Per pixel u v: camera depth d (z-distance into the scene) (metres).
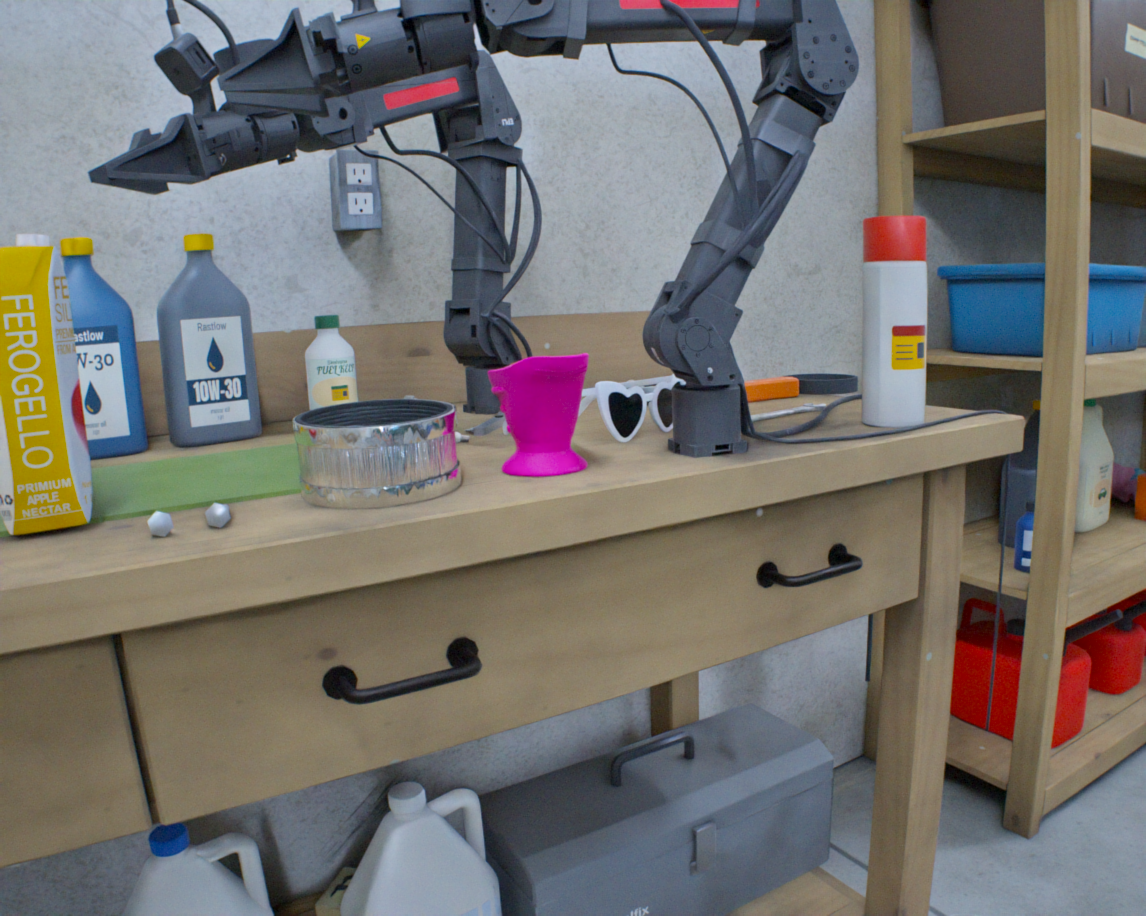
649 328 0.753
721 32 0.702
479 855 0.965
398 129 1.157
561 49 0.704
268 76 0.616
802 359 1.630
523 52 0.694
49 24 0.904
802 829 1.169
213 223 1.047
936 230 1.793
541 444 0.694
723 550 0.779
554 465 0.692
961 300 1.644
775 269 1.561
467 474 0.709
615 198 1.360
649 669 0.754
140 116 0.978
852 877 1.491
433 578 0.631
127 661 0.523
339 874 1.139
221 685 0.556
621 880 1.002
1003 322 1.574
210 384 0.918
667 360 0.723
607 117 1.329
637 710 1.540
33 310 0.510
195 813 0.557
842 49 0.692
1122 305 1.610
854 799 1.742
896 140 1.609
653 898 1.035
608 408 0.814
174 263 1.029
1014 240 1.954
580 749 1.485
